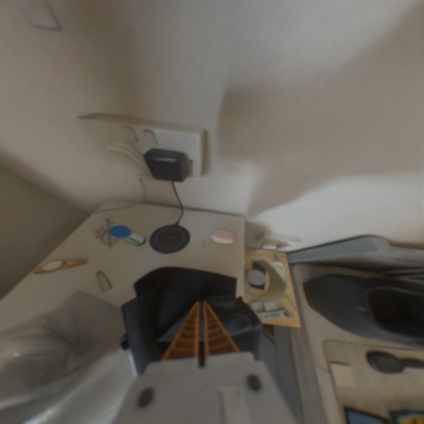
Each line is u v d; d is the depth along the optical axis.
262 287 0.584
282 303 0.517
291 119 0.146
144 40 0.107
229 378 0.058
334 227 0.386
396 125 0.140
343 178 0.214
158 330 0.163
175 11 0.094
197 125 0.164
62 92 0.149
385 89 0.117
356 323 0.409
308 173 0.213
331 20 0.090
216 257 0.278
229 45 0.105
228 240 0.281
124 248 0.271
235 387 0.054
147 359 0.143
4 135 0.216
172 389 0.054
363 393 0.428
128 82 0.133
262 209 0.339
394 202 0.253
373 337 0.407
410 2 0.081
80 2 0.095
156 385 0.056
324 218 0.343
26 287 0.214
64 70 0.131
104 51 0.116
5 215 0.321
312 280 0.593
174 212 0.347
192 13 0.093
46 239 0.415
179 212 0.349
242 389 0.054
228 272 0.260
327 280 0.524
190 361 0.074
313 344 0.506
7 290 0.355
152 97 0.143
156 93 0.139
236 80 0.123
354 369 0.461
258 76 0.118
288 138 0.166
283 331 0.627
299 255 0.636
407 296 0.599
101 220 0.310
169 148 0.166
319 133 0.156
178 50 0.110
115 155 0.165
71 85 0.141
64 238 0.466
